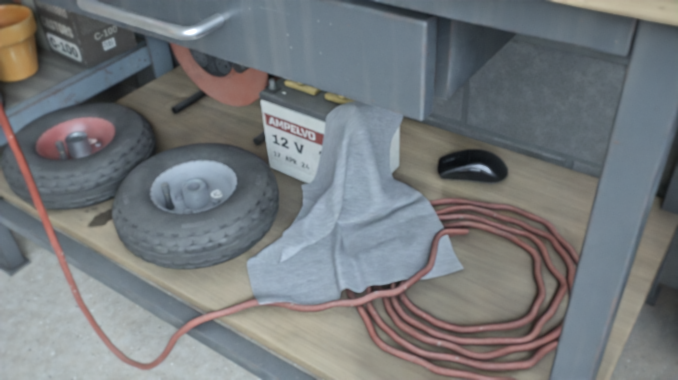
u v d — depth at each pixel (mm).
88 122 1213
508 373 822
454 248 1002
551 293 922
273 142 1141
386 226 1031
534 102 1139
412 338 872
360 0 462
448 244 1002
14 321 1193
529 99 1141
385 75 472
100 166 1085
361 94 496
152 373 1090
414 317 899
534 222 1040
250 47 539
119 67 1520
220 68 1225
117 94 1834
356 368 838
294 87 1091
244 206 980
